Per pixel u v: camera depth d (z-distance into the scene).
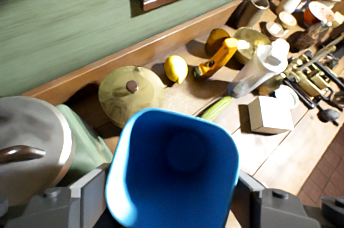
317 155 0.553
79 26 0.325
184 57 0.604
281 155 0.526
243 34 0.650
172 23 0.512
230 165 0.083
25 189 0.150
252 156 0.506
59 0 0.268
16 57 0.295
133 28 0.423
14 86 0.338
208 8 0.576
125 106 0.355
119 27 0.391
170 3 0.437
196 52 0.625
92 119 0.455
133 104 0.360
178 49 0.613
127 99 0.361
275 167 0.506
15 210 0.056
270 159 0.514
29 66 0.324
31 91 0.360
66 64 0.377
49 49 0.323
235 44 0.460
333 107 0.654
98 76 0.445
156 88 0.388
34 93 0.360
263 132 0.544
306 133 0.579
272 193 0.060
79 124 0.275
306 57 0.582
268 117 0.495
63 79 0.384
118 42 0.428
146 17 0.421
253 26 0.703
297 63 0.470
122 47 0.452
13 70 0.310
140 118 0.091
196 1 0.501
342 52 0.789
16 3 0.237
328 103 0.657
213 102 0.553
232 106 0.562
